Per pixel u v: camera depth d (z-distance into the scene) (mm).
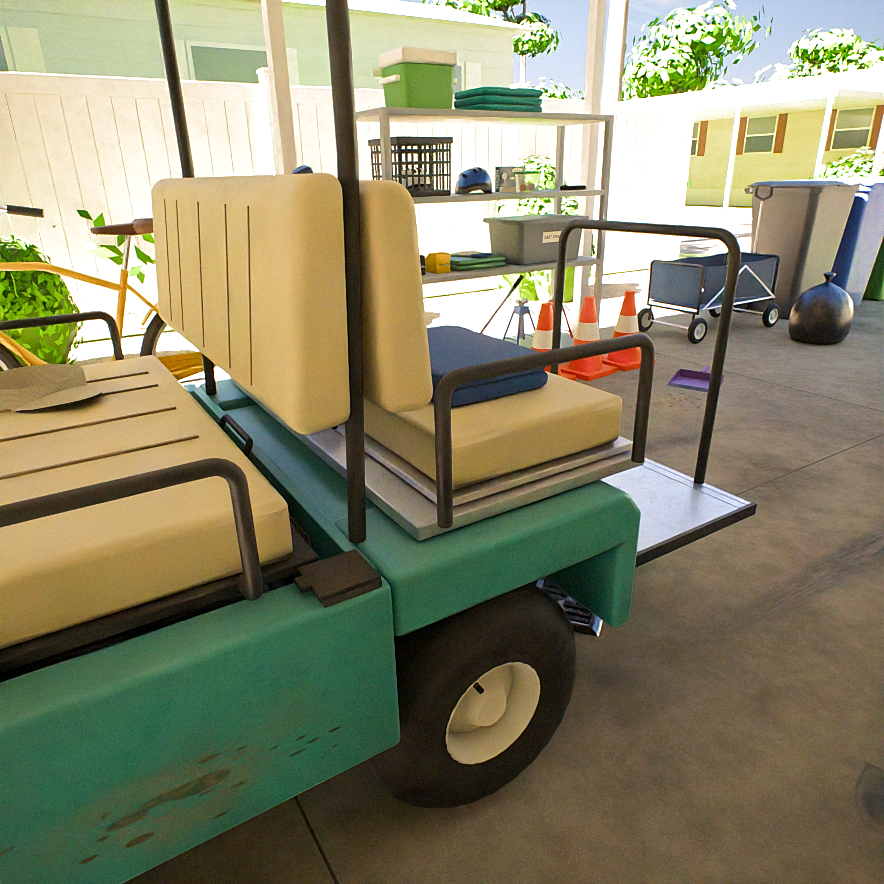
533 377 1231
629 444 1231
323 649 877
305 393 866
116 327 1646
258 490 917
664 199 7772
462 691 1099
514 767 1234
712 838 1183
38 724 700
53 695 724
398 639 1095
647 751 1363
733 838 1182
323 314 844
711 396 1653
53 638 782
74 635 787
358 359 910
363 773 1328
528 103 3500
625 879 1118
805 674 1560
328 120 5419
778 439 2908
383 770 1093
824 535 2145
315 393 873
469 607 1024
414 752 1068
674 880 1114
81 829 767
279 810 1254
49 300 3875
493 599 1119
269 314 900
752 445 2852
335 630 877
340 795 1281
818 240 4926
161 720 779
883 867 1127
